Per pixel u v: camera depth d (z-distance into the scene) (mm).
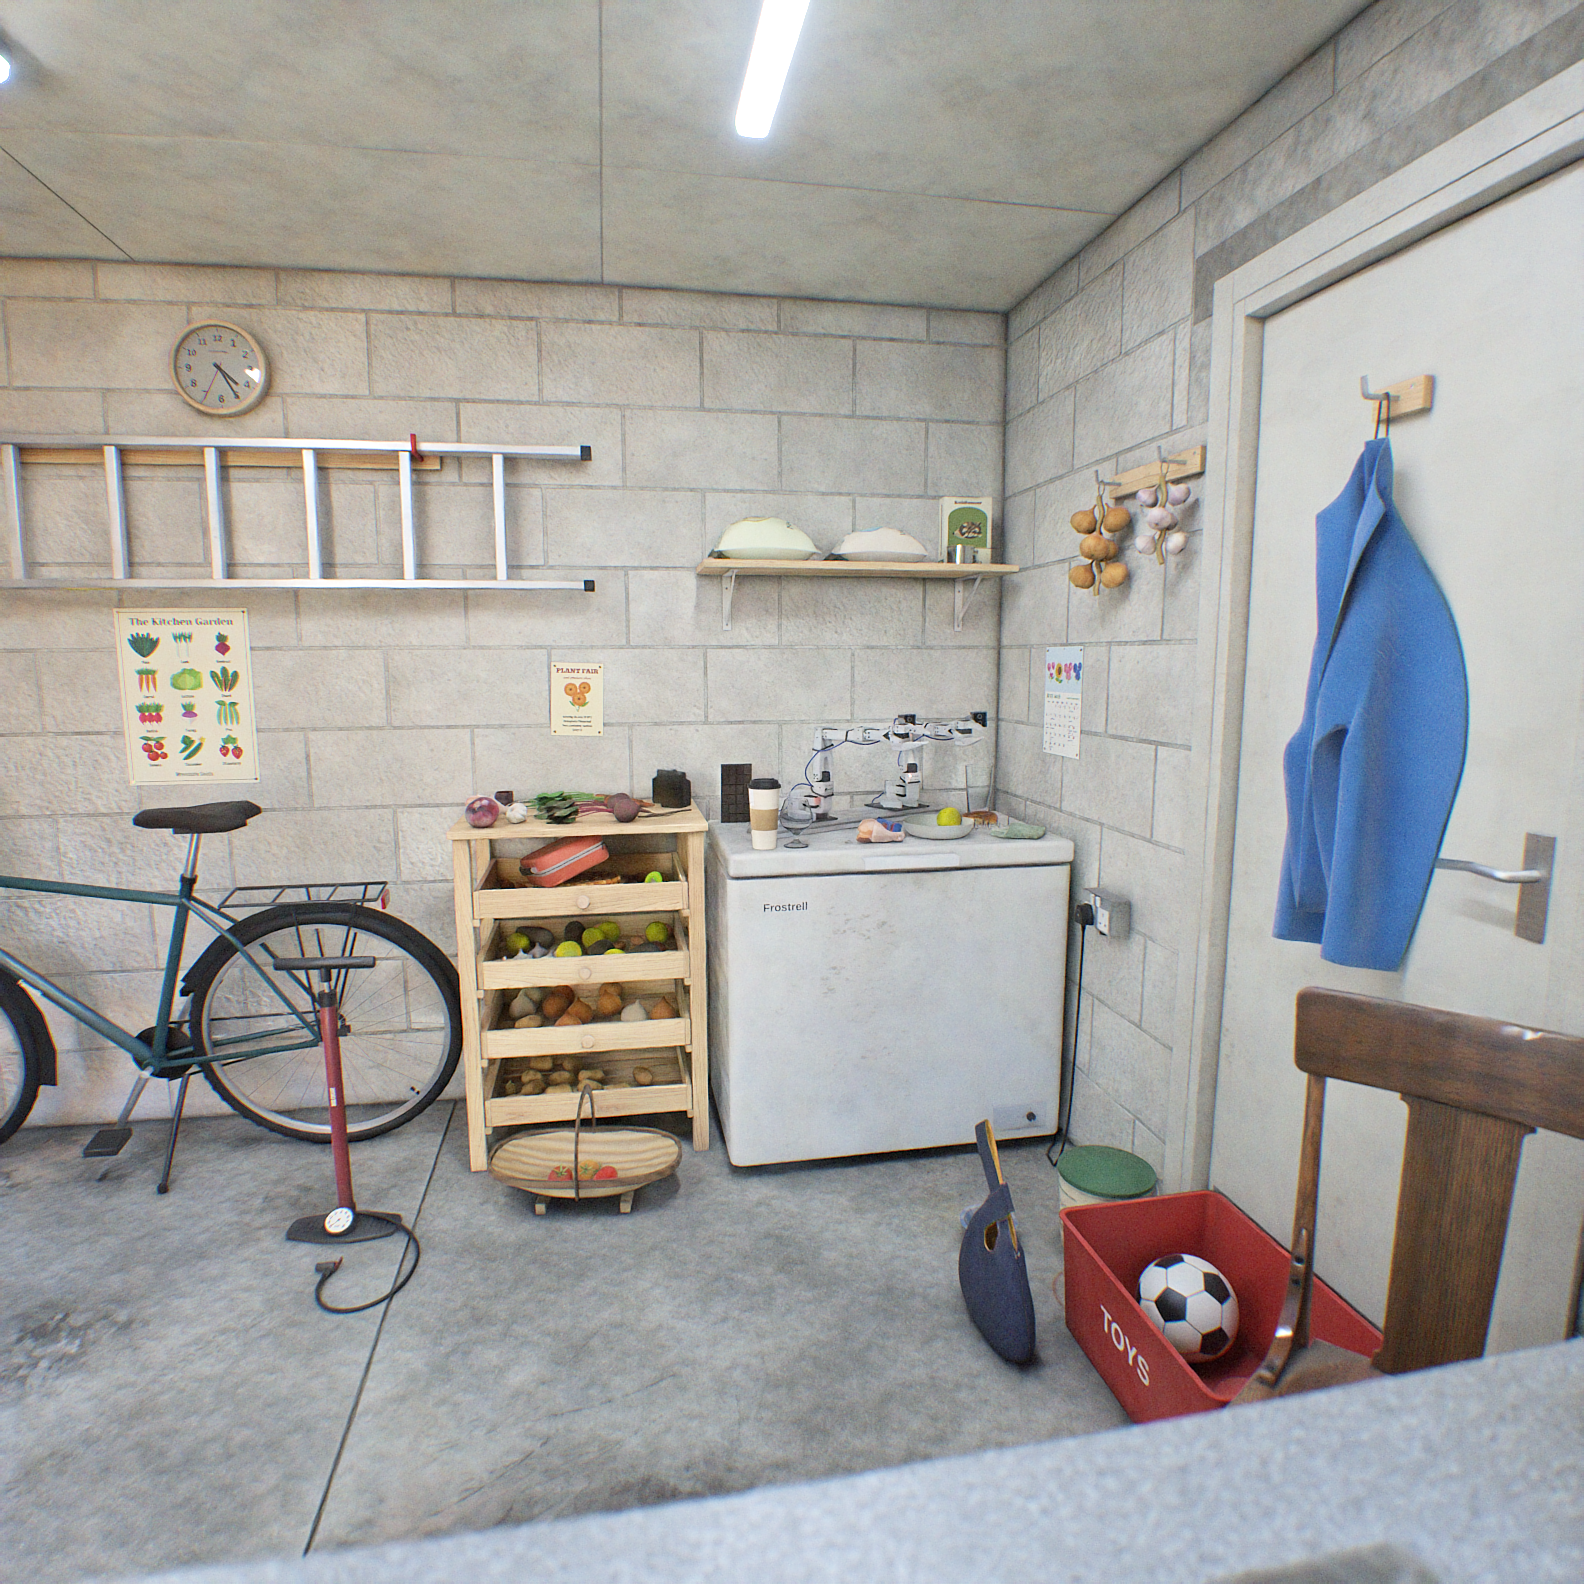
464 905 2344
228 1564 1344
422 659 2661
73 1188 2334
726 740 2855
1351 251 1499
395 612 2630
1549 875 1250
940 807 2840
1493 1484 449
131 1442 1559
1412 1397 507
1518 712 1292
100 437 2346
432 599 2644
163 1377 1710
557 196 2096
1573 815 1177
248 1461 1529
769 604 2821
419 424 2573
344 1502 1456
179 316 2426
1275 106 1667
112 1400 1650
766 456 2758
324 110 1740
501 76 1649
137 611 2505
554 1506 1457
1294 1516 436
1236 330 1788
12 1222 2182
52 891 2257
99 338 2398
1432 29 1339
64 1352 1765
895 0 1458
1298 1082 1746
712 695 2828
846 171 1994
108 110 1712
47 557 2447
